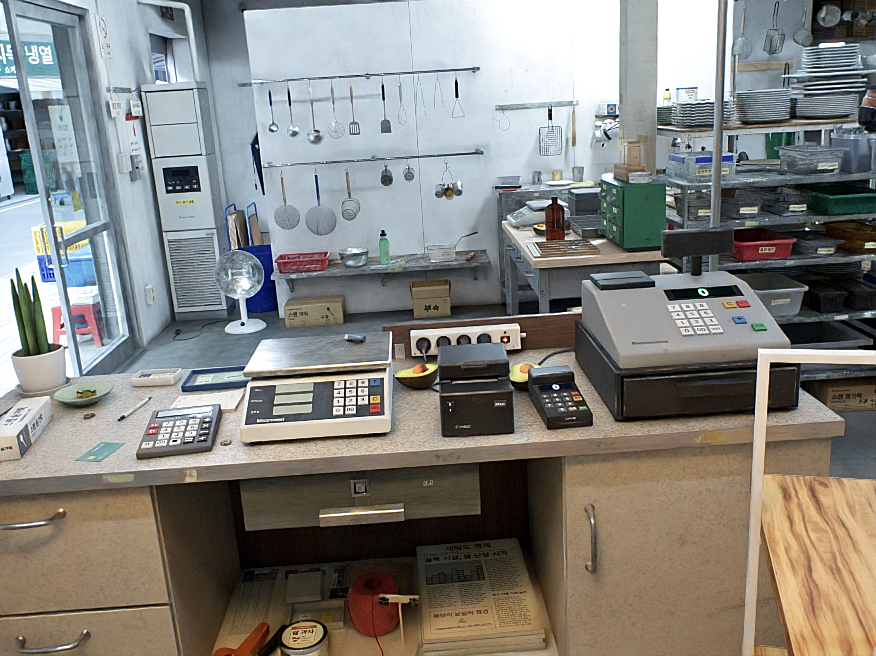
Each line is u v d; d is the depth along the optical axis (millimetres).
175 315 6300
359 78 5761
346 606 2005
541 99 5850
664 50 5792
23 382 1919
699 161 3467
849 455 3432
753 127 3903
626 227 3509
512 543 2137
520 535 2205
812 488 1430
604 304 1714
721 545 1620
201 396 1847
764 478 1476
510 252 4586
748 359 1577
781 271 4146
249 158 8361
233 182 8421
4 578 1577
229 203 8477
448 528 2190
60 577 1581
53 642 1620
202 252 6177
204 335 5878
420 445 1537
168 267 6194
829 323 4039
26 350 1933
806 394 1669
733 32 8213
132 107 5641
